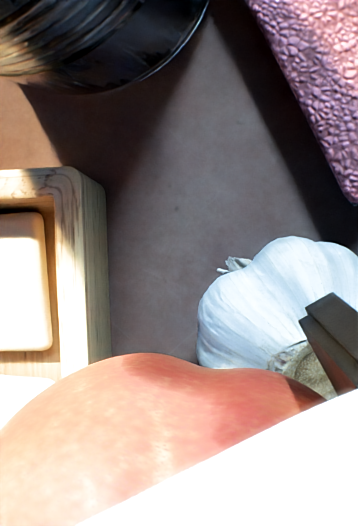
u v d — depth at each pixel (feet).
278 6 0.639
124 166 0.762
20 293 0.748
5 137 0.794
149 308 0.766
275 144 0.722
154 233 0.759
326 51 0.632
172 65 0.742
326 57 0.633
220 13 0.725
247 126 0.727
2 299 0.754
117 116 0.760
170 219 0.754
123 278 0.771
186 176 0.747
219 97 0.732
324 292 0.585
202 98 0.737
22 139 0.789
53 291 0.764
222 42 0.727
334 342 0.345
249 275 0.620
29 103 0.784
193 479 0.188
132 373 0.419
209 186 0.741
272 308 0.592
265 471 0.173
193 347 0.758
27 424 0.403
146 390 0.402
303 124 0.713
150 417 0.383
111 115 0.762
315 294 0.584
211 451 0.363
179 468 0.361
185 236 0.751
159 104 0.748
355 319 0.345
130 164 0.760
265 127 0.723
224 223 0.740
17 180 0.686
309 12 0.633
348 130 0.633
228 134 0.733
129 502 0.194
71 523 0.345
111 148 0.764
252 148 0.728
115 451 0.363
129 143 0.759
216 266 0.746
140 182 0.759
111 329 0.779
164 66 0.744
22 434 0.395
